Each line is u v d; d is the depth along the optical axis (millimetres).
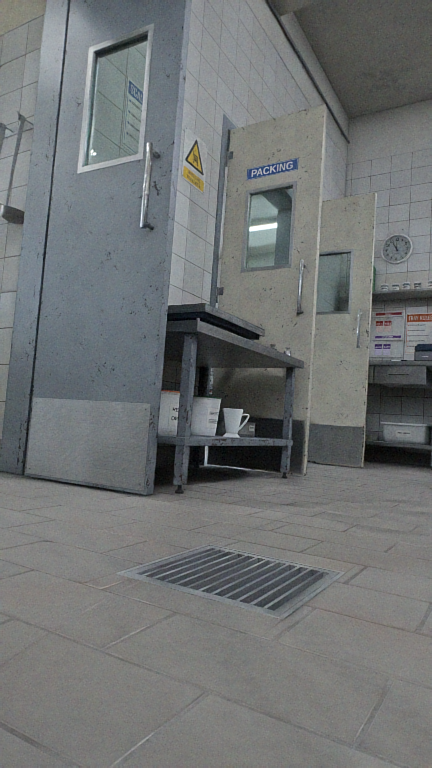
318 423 4050
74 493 1674
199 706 472
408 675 562
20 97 2589
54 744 404
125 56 2445
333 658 594
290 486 2323
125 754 399
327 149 4951
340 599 802
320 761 406
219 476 2541
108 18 2008
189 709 469
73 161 2020
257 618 698
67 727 427
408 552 1162
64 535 1093
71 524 1205
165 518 1360
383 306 5144
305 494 2071
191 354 1871
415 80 4865
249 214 3190
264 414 2967
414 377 4352
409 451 4882
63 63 2176
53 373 1956
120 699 474
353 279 4029
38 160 2203
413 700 510
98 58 2057
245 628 660
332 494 2136
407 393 4944
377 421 5060
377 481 2887
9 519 1212
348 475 3144
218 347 2200
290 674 546
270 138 3135
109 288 1866
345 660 588
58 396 1932
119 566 894
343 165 5395
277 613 724
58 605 694
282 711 473
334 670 562
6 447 2120
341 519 1539
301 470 2815
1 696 466
